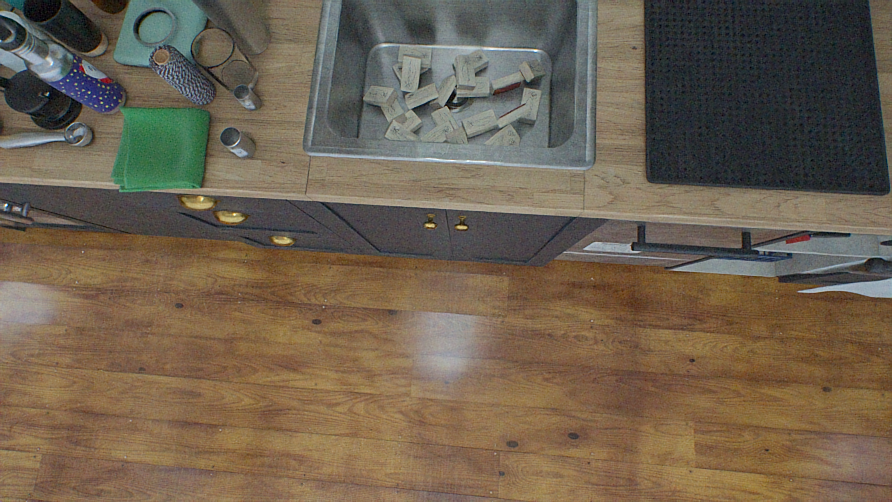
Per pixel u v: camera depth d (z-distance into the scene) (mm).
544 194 716
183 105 776
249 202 893
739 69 738
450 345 1578
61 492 1544
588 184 716
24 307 1675
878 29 744
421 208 838
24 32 608
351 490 1503
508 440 1510
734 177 698
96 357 1627
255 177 744
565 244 1086
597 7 774
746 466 1462
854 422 1472
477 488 1486
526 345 1566
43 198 1087
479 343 1575
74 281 1685
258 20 737
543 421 1517
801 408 1488
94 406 1594
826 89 718
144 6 782
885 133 710
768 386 1505
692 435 1487
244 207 941
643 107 737
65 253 1708
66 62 662
